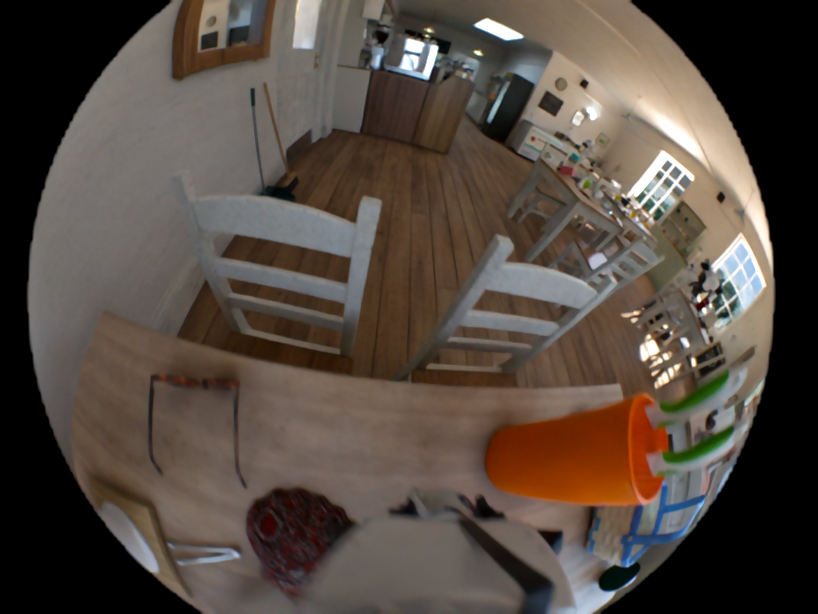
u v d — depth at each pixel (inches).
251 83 34.57
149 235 23.86
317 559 5.63
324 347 24.88
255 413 9.60
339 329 21.18
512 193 112.73
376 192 76.01
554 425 8.26
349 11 55.39
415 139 114.30
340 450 9.80
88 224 11.41
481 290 15.98
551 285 16.16
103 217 13.85
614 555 4.65
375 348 44.29
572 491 5.60
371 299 50.47
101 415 5.45
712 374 64.64
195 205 11.38
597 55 68.81
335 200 67.79
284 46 36.62
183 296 34.62
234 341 21.38
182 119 21.92
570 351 57.49
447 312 19.15
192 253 35.94
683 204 97.52
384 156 97.14
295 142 72.21
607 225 58.32
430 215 75.84
